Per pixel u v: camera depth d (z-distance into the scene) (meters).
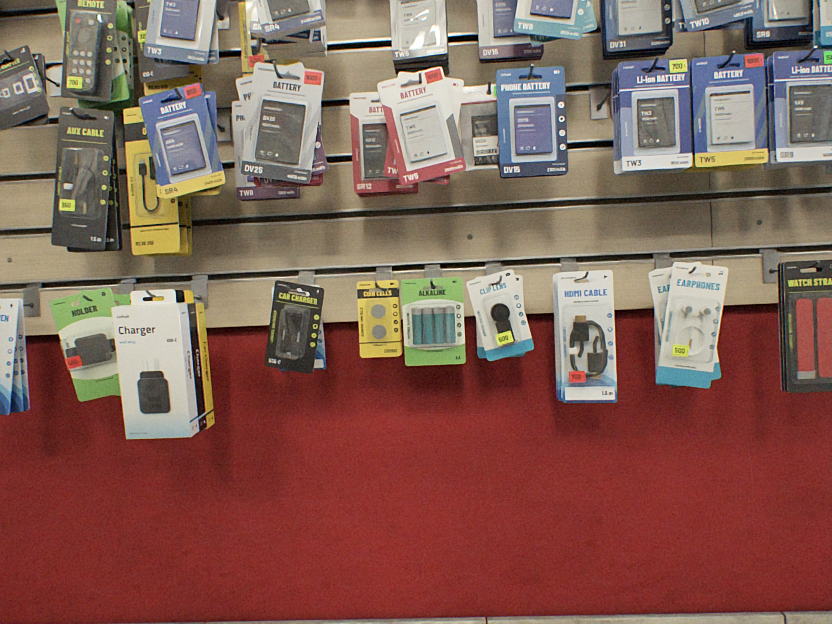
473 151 0.804
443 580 0.930
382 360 0.930
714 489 0.907
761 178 0.878
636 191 0.887
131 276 0.927
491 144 0.797
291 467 0.939
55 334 0.956
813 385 0.785
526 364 0.919
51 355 0.957
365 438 0.933
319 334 0.855
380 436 0.932
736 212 0.881
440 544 0.929
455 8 0.897
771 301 0.880
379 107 0.807
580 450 0.916
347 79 0.907
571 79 0.890
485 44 0.800
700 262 0.806
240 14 0.816
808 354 0.782
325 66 0.908
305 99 0.713
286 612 0.943
